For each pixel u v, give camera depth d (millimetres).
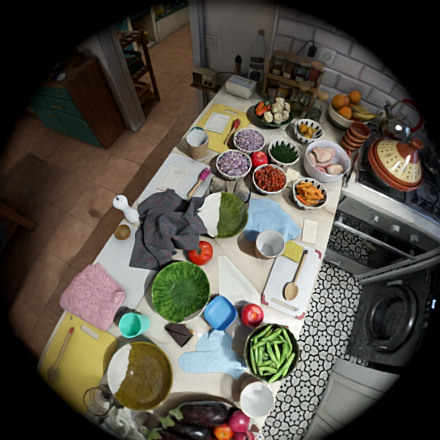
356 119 999
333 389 1291
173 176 926
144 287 741
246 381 596
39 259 1737
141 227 833
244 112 1097
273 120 983
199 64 1287
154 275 761
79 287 701
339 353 1470
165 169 942
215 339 680
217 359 656
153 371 625
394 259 1169
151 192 895
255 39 958
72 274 1693
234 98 1151
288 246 788
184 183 913
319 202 856
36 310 1563
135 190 2016
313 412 1309
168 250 770
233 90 1133
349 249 1325
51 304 1589
